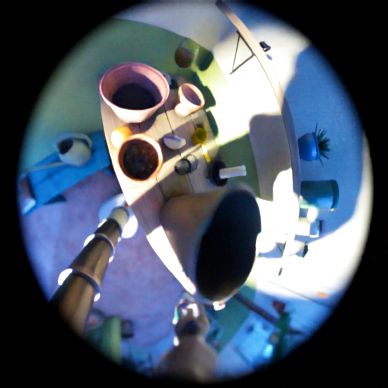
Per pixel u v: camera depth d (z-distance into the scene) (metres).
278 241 0.412
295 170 0.164
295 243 0.257
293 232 0.204
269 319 0.753
